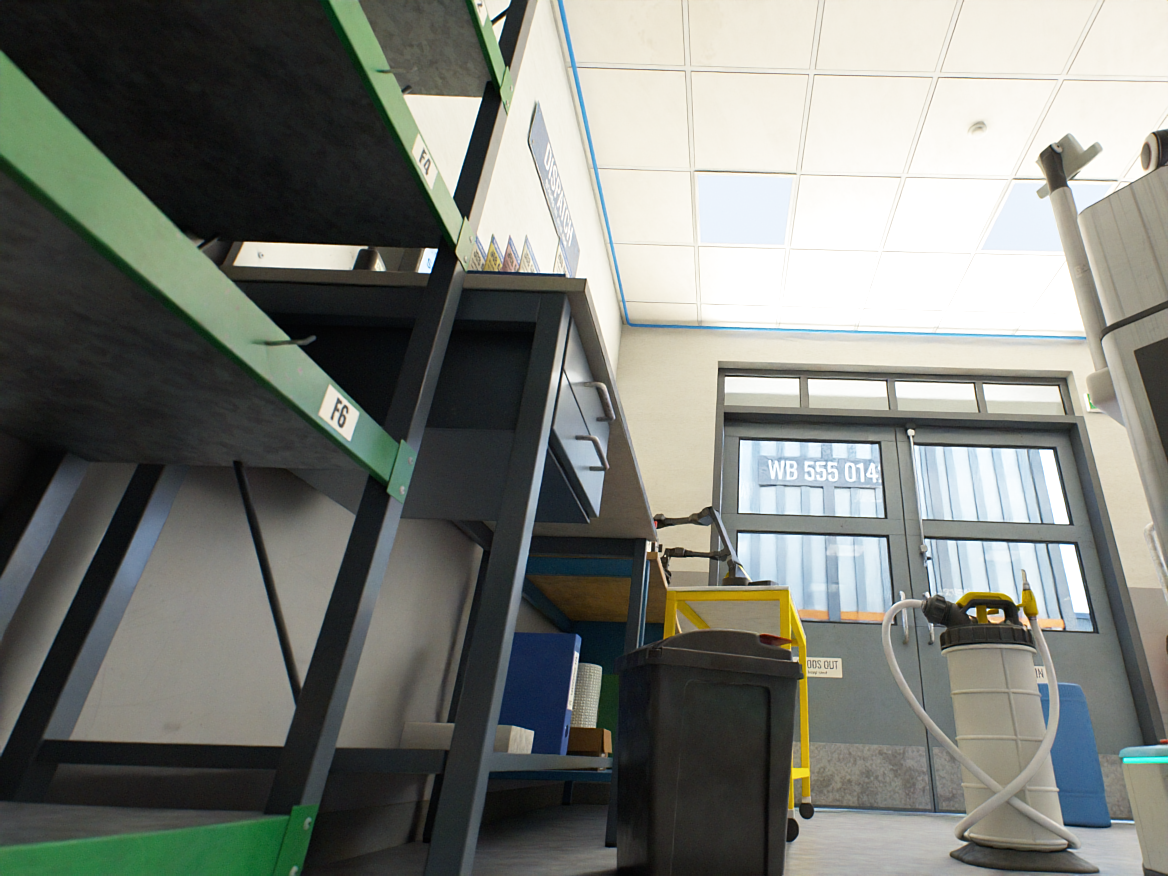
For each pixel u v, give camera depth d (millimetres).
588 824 2477
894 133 3465
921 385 4973
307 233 987
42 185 386
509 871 1411
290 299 1056
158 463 838
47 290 526
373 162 865
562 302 1061
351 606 729
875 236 4133
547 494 1247
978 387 4940
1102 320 1473
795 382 4972
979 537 4433
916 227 4056
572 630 3387
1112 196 1399
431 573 1911
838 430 4792
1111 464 4551
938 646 4105
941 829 2796
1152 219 1316
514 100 2497
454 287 948
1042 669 4051
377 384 1039
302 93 779
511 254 1224
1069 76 3169
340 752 766
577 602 3016
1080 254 1562
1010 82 3199
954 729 3892
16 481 798
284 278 1069
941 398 4922
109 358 615
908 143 3518
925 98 3283
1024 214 3937
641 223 4089
